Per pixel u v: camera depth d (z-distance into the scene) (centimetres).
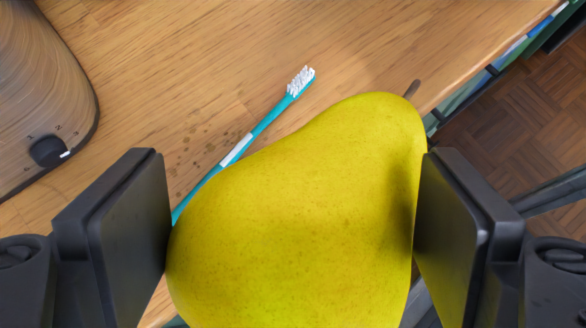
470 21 41.1
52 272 6.7
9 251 7.0
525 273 6.2
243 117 37.2
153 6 40.5
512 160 133.7
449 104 80.6
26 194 34.5
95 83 37.8
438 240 9.5
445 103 69.2
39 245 7.2
